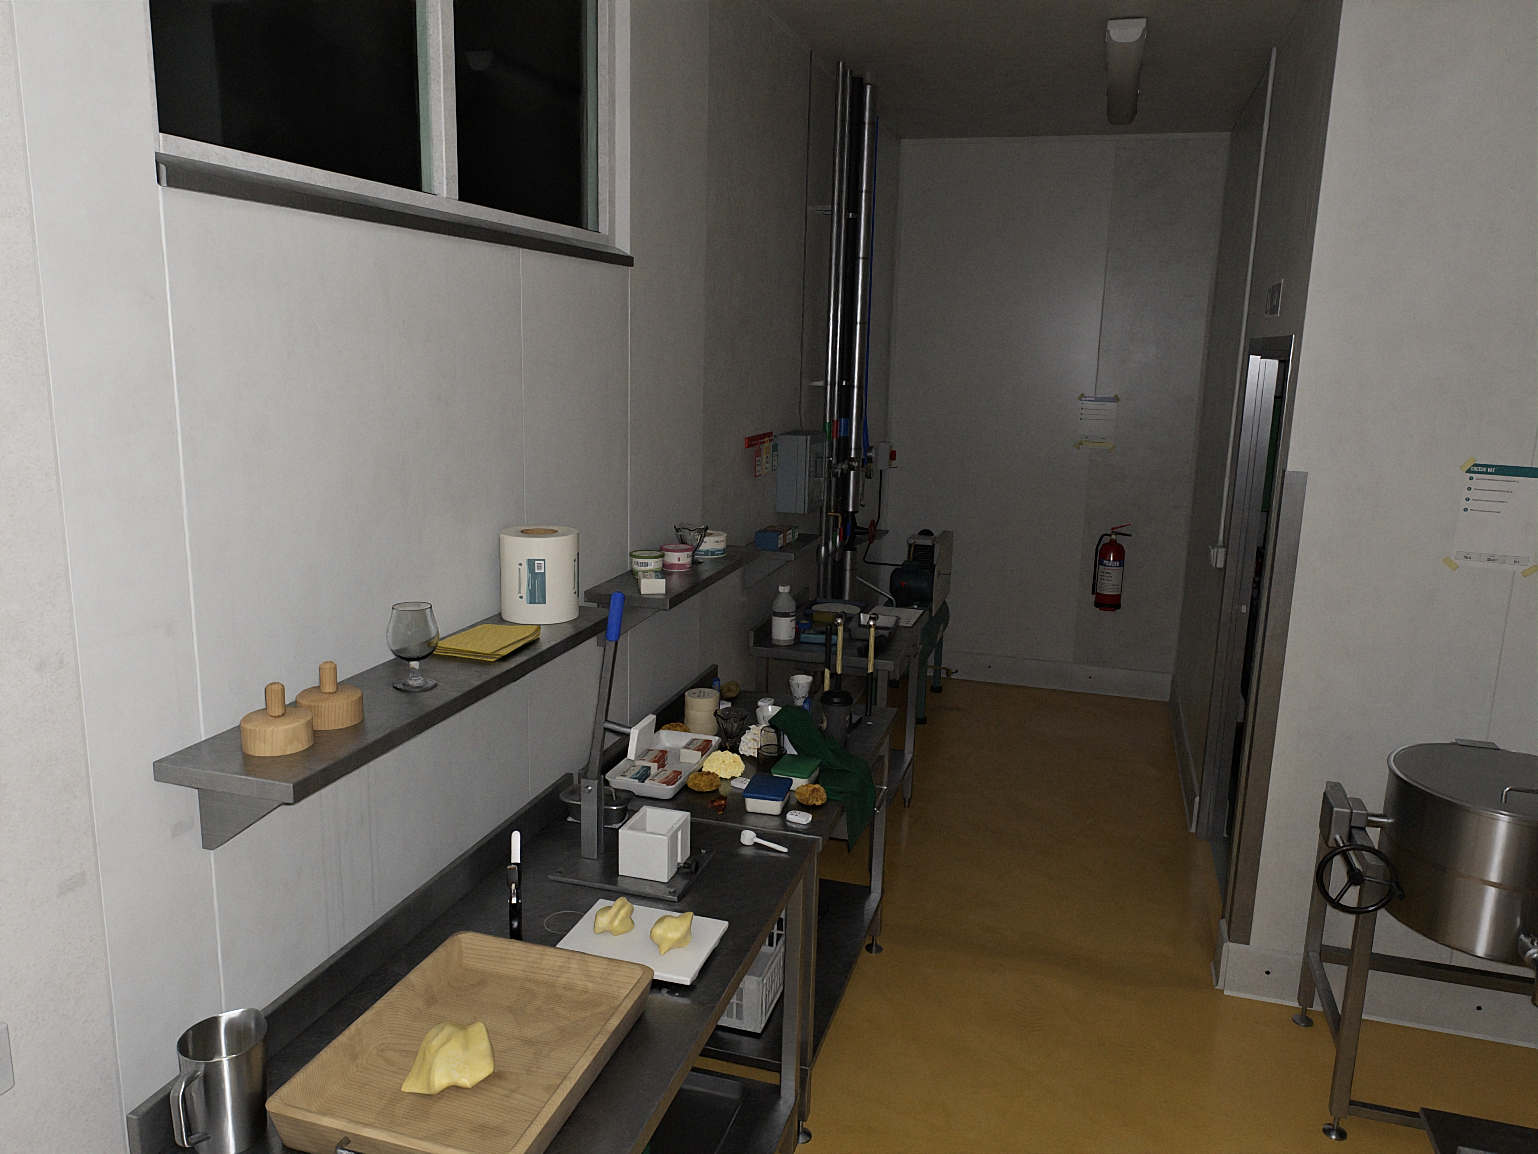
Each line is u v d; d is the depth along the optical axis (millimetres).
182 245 1586
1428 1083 3215
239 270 1692
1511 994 3396
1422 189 3090
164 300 1563
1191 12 3923
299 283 1819
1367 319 3186
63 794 1473
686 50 3304
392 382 2078
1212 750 4703
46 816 1451
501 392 2455
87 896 1523
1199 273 6203
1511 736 3280
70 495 1446
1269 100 4370
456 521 2325
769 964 3018
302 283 1826
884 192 6210
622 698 3247
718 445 3875
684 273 3437
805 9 4017
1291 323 3454
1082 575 6686
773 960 3051
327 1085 1695
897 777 4685
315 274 1854
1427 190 3087
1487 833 2753
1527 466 3141
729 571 3327
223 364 1677
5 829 1397
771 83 4107
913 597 6232
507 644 2199
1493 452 3158
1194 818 4840
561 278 2677
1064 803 5120
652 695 3473
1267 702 3454
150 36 1552
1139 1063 3268
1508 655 3243
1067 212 6337
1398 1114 2929
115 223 1477
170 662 1627
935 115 5811
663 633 3519
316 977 1898
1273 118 4314
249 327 1722
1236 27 4088
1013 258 6464
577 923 2197
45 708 1437
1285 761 3473
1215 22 4034
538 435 2632
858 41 4424
